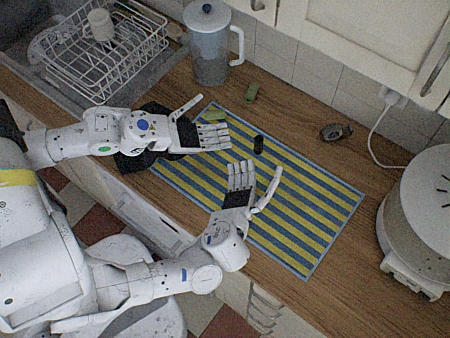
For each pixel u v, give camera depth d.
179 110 1.173
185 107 1.187
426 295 1.078
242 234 1.065
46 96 1.470
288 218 1.234
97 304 0.848
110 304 0.871
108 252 1.717
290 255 1.181
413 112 1.217
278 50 1.392
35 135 1.010
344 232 1.213
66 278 0.597
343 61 0.800
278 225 1.224
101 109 1.020
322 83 1.372
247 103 1.438
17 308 0.580
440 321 1.093
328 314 1.108
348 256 1.180
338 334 1.084
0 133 0.631
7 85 1.499
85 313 0.807
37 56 1.760
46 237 0.585
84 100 1.464
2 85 1.499
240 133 1.377
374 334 1.082
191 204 1.265
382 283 1.143
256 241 1.203
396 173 1.300
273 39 1.369
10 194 0.582
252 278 1.164
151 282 0.912
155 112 1.414
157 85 1.483
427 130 1.232
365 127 1.382
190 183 1.295
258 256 1.185
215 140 1.180
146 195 1.282
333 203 1.253
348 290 1.136
